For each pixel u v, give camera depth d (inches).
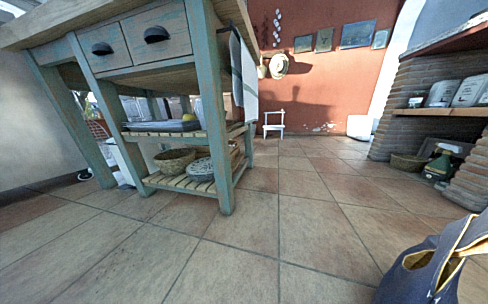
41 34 16.79
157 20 13.00
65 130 30.73
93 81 18.47
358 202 23.32
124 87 33.49
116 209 23.71
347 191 26.54
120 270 14.25
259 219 20.38
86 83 26.87
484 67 27.98
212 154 17.45
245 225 19.39
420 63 30.35
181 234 18.29
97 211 23.37
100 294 12.37
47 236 18.72
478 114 19.98
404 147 37.33
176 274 13.72
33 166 27.34
